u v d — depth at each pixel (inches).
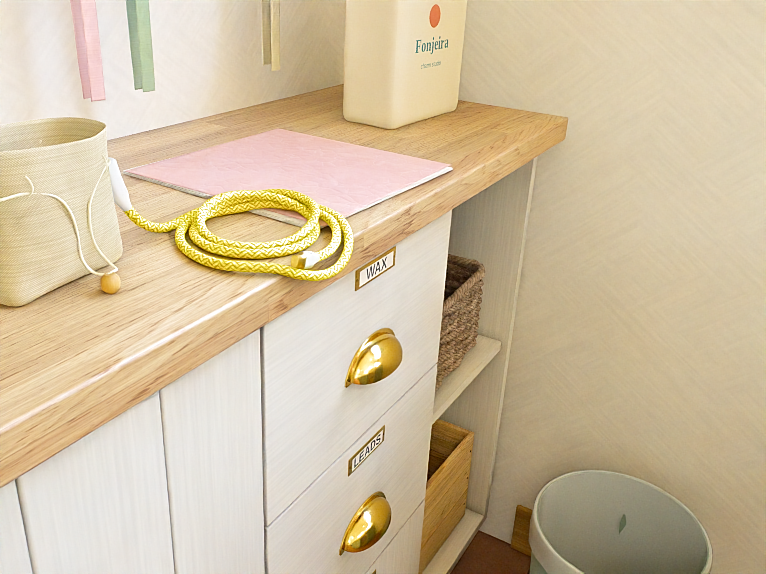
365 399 31.84
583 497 51.30
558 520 51.31
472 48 48.37
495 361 52.59
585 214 48.43
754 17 40.07
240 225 25.89
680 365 48.79
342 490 32.16
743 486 49.55
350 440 31.58
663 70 43.15
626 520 51.48
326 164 32.55
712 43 41.46
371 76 39.07
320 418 28.70
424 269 33.80
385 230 27.51
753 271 44.52
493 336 51.95
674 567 49.02
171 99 37.89
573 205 48.62
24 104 31.01
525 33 46.34
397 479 37.61
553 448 56.02
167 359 18.84
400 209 28.30
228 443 23.70
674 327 48.10
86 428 17.06
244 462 24.80
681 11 41.67
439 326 37.28
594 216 48.17
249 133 37.35
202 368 21.57
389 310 31.65
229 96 41.55
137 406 19.61
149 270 22.19
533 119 43.63
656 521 49.97
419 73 40.19
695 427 49.77
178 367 19.29
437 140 38.06
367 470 33.98
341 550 33.50
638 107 44.52
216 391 22.44
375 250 27.22
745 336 46.07
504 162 36.86
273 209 27.03
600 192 47.43
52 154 18.92
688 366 48.54
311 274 22.72
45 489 17.63
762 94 41.11
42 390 16.36
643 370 50.20
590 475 50.60
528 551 60.11
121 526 20.30
